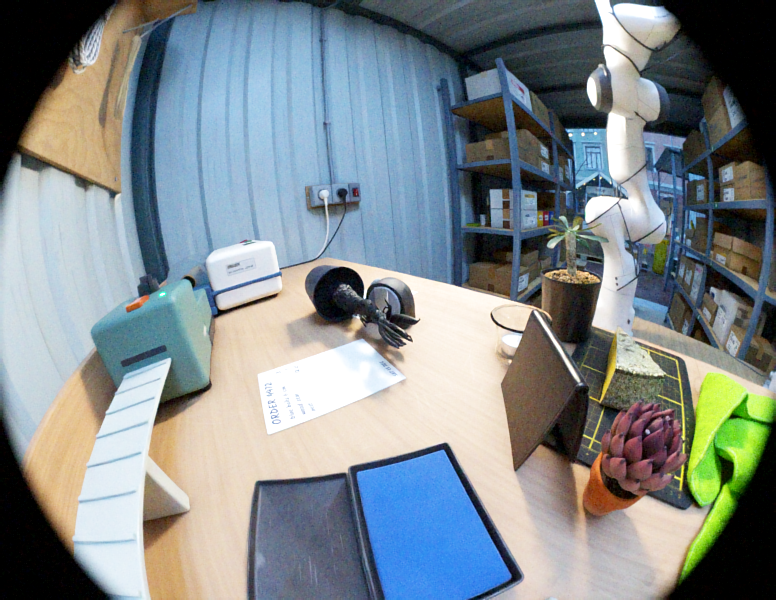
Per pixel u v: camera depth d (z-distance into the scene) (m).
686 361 0.145
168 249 0.622
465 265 1.729
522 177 1.608
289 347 0.323
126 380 0.142
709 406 0.063
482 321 0.343
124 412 0.104
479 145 1.222
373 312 0.283
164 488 0.082
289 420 0.195
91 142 0.143
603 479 0.075
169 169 0.540
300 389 0.237
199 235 0.701
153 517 0.071
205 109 0.540
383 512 0.106
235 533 0.089
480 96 1.087
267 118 0.708
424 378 0.242
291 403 0.216
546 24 0.587
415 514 0.103
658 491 0.057
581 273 0.259
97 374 0.136
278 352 0.311
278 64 0.640
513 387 0.183
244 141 0.698
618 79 0.189
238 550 0.078
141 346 0.164
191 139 0.564
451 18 0.753
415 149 1.212
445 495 0.112
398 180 1.198
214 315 0.473
